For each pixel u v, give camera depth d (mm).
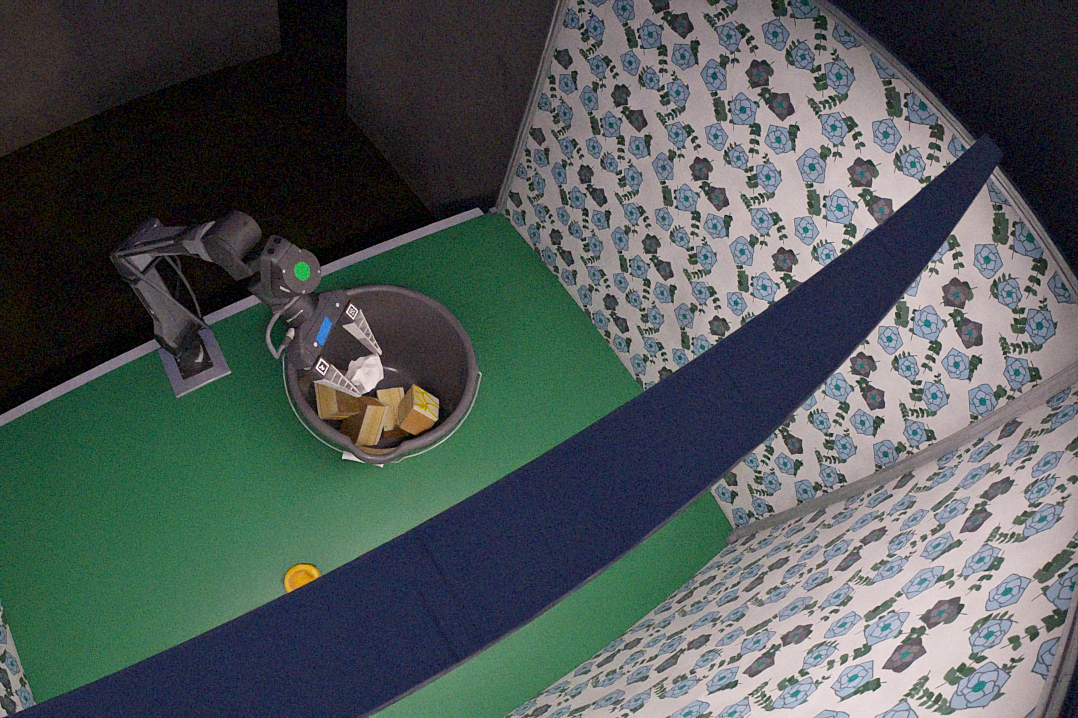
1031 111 346
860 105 477
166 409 1184
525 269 1373
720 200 801
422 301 1035
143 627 987
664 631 845
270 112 2968
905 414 594
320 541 1075
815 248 662
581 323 1309
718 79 677
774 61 568
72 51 2542
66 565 1029
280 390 1211
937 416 535
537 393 1224
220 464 1136
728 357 156
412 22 1943
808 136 583
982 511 336
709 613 773
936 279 475
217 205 2635
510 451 1164
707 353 157
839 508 732
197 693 114
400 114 2428
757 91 624
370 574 128
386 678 117
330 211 2625
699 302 955
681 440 144
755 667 497
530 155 1224
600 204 1092
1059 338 303
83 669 942
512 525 133
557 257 1324
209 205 2635
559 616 1017
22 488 1093
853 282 176
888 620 356
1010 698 147
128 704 112
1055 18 233
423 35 1929
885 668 301
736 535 1071
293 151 2815
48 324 2326
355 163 2780
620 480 138
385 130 2648
